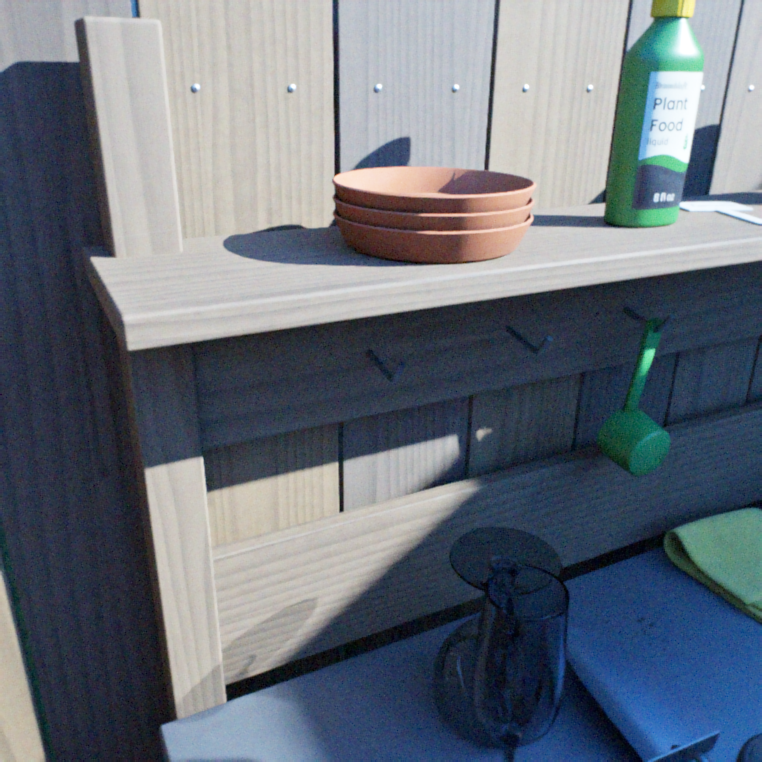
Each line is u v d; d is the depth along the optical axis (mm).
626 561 840
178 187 538
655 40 538
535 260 484
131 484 605
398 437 715
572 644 691
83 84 460
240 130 543
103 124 442
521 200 474
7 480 558
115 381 568
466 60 605
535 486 756
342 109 573
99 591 627
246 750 601
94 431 575
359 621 710
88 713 666
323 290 413
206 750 601
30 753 654
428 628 834
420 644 715
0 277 506
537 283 479
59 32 470
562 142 678
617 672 666
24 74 470
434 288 443
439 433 737
